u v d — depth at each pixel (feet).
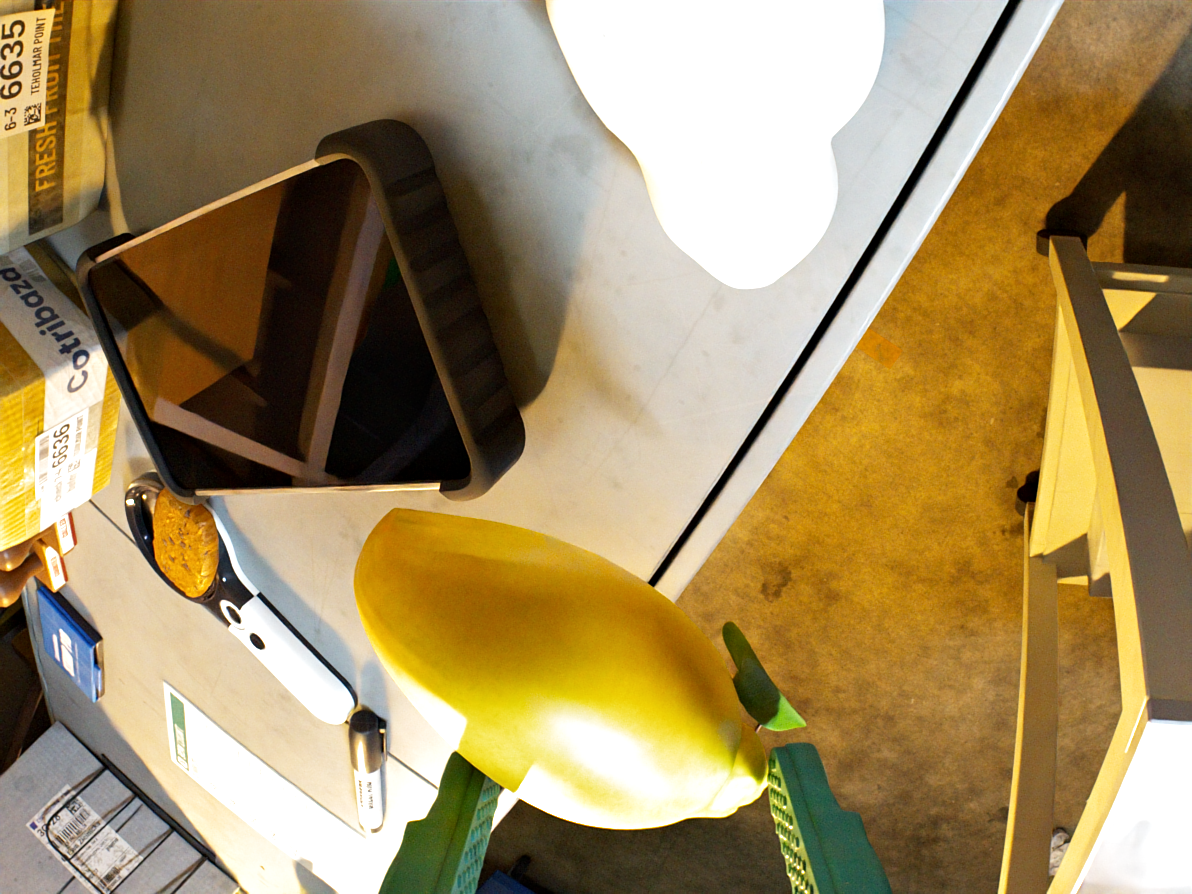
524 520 1.187
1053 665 2.614
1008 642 4.144
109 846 2.562
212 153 1.160
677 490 1.052
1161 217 2.966
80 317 1.383
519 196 0.973
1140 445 1.552
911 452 3.979
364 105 1.011
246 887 2.659
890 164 0.774
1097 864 1.054
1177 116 2.758
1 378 1.216
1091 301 2.335
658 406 1.013
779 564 4.604
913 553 4.199
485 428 1.016
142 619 1.947
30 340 1.290
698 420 0.996
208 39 1.074
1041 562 3.146
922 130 0.745
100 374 1.417
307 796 1.951
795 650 4.808
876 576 4.357
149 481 1.533
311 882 2.282
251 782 2.079
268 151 1.111
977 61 0.745
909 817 4.987
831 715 4.901
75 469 1.537
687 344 0.961
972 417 3.759
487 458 1.007
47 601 2.136
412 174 0.924
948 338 3.662
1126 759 0.998
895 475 4.069
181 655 1.923
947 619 4.263
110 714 2.450
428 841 0.525
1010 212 3.292
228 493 1.303
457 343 0.971
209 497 1.536
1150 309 2.548
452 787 0.599
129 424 1.572
